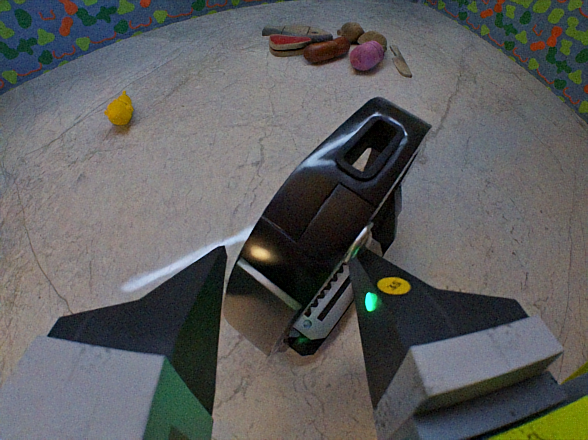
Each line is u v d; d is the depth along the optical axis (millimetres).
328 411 167
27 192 239
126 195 246
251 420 160
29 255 202
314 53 362
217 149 281
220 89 337
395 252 235
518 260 236
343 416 165
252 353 186
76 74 371
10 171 254
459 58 469
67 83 356
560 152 347
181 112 311
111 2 362
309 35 412
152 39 429
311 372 181
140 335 51
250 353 186
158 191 251
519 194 284
